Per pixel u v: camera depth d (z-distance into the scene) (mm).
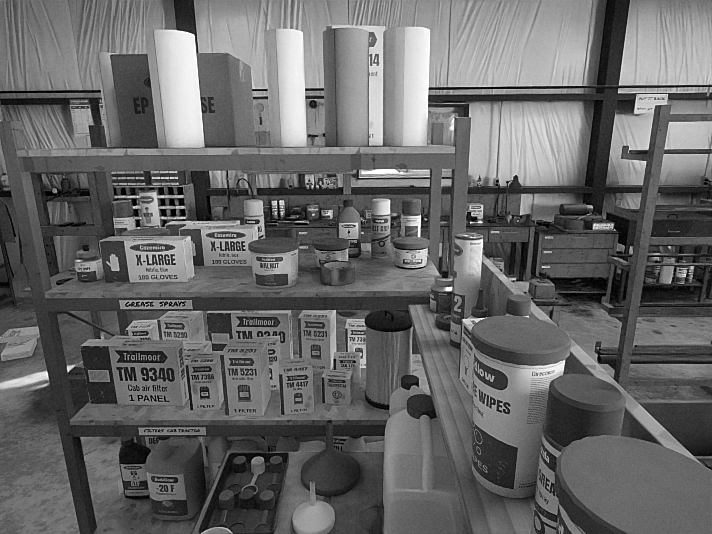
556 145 5449
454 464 630
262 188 5554
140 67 1294
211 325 1703
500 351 518
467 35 5149
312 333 1637
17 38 5200
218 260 1533
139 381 1448
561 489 313
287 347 1711
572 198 5624
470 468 622
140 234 1450
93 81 5321
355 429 1391
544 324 579
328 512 1111
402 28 1128
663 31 5128
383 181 5609
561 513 325
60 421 1392
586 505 294
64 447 1416
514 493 565
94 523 1521
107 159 1190
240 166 1192
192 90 1203
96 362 1437
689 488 308
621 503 296
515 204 5427
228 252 1525
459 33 5142
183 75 1178
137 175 5100
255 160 1187
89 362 1439
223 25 5148
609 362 3099
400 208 5451
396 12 5099
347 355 1624
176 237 1377
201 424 1393
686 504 294
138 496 1649
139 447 1631
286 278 1299
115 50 5216
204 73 1294
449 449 661
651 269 5422
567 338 538
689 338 4278
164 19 5131
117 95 1315
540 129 5410
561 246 5025
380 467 1302
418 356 1783
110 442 2869
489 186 5579
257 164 1190
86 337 4402
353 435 1396
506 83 5296
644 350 3204
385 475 852
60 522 2271
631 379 3084
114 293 1287
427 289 1287
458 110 5347
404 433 934
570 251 5039
